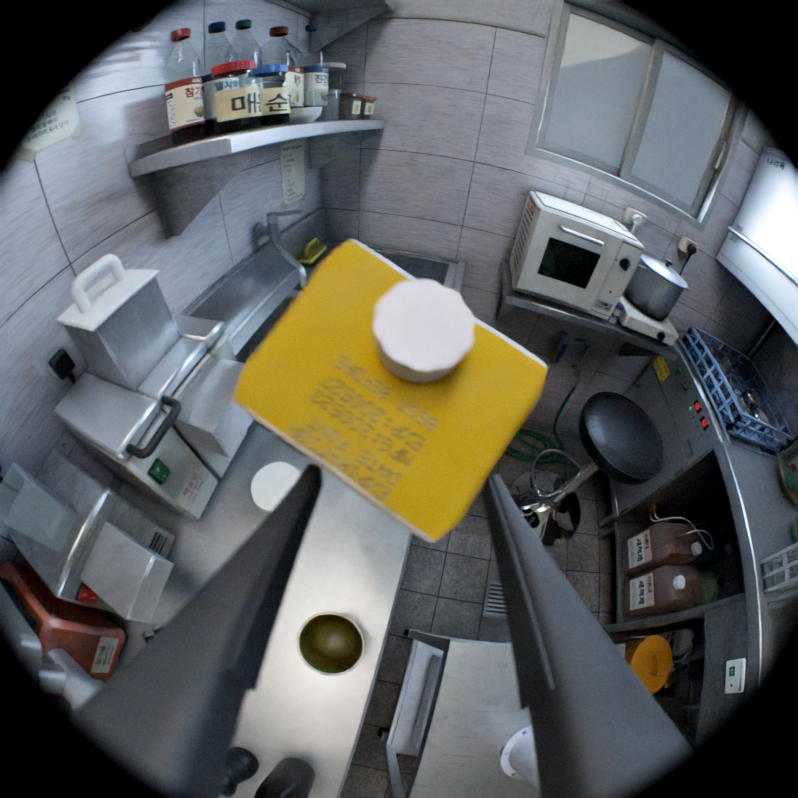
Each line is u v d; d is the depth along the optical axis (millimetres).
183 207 421
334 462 73
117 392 324
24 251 189
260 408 72
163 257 477
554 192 835
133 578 239
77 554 219
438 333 63
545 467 1562
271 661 338
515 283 892
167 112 284
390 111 749
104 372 321
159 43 187
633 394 1300
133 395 324
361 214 1074
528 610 52
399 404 72
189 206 419
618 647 436
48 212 202
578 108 628
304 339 72
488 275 1154
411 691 733
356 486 73
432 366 62
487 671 432
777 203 358
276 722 275
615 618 1035
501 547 75
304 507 82
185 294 576
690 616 565
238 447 565
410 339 62
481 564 1230
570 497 1427
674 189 672
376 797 545
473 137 768
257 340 809
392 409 72
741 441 780
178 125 303
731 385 754
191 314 592
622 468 803
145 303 315
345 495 528
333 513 505
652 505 1046
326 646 358
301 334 72
